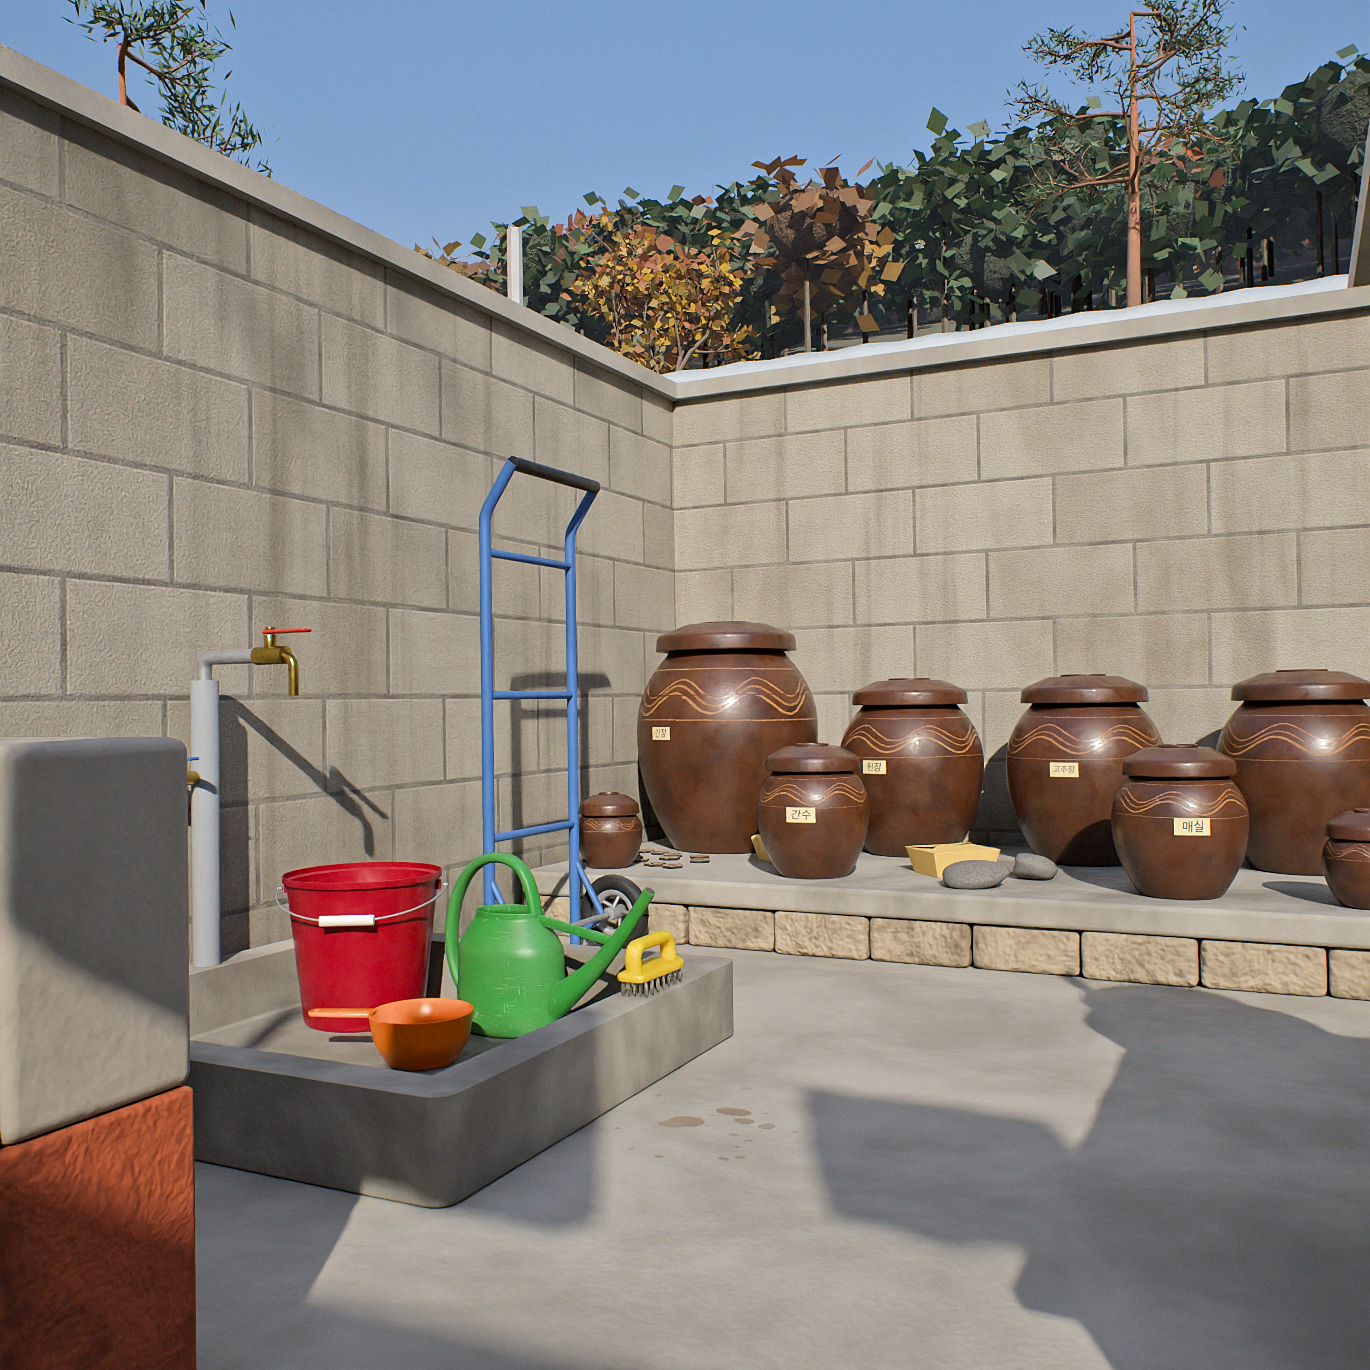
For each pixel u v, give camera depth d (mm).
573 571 2890
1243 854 2531
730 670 3355
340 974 2117
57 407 2000
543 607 3290
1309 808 2782
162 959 900
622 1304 1197
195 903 2165
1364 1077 1868
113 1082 861
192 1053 1621
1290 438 3213
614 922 3024
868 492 3713
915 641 3647
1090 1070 1922
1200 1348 1101
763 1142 1629
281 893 2422
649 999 1880
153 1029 892
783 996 2431
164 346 2194
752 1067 1963
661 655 3901
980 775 3287
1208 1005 2313
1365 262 5111
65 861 831
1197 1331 1130
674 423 4001
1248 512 3256
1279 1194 1436
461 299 2966
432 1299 1212
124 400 2116
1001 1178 1496
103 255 2084
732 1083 1883
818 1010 2317
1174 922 2454
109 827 862
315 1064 1563
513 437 3178
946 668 3606
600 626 3560
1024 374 3513
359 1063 1947
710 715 3312
